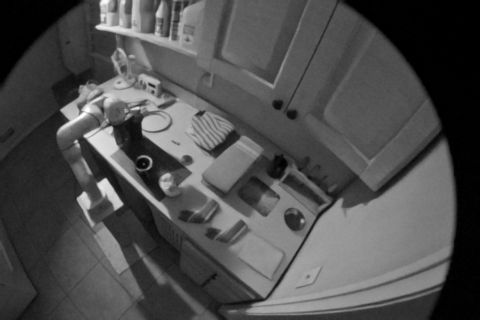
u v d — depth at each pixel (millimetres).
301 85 491
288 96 544
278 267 911
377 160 470
